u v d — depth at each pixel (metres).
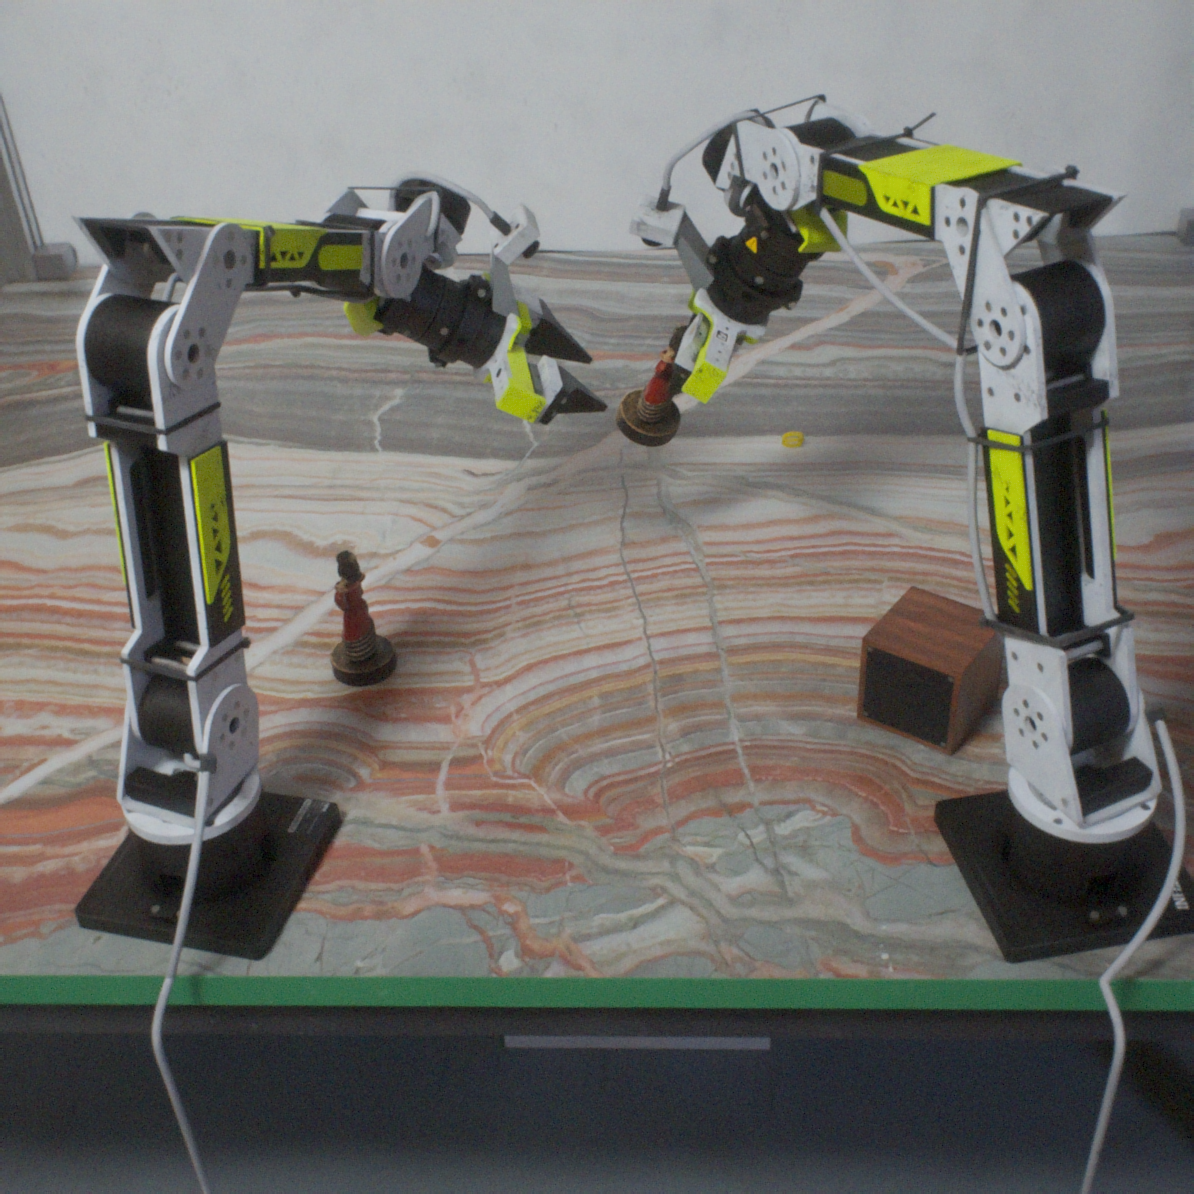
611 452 1.545
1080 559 0.973
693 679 1.241
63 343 1.823
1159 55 1.784
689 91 1.842
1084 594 0.976
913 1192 1.472
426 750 1.187
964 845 1.053
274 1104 1.592
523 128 1.883
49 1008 1.059
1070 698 0.955
